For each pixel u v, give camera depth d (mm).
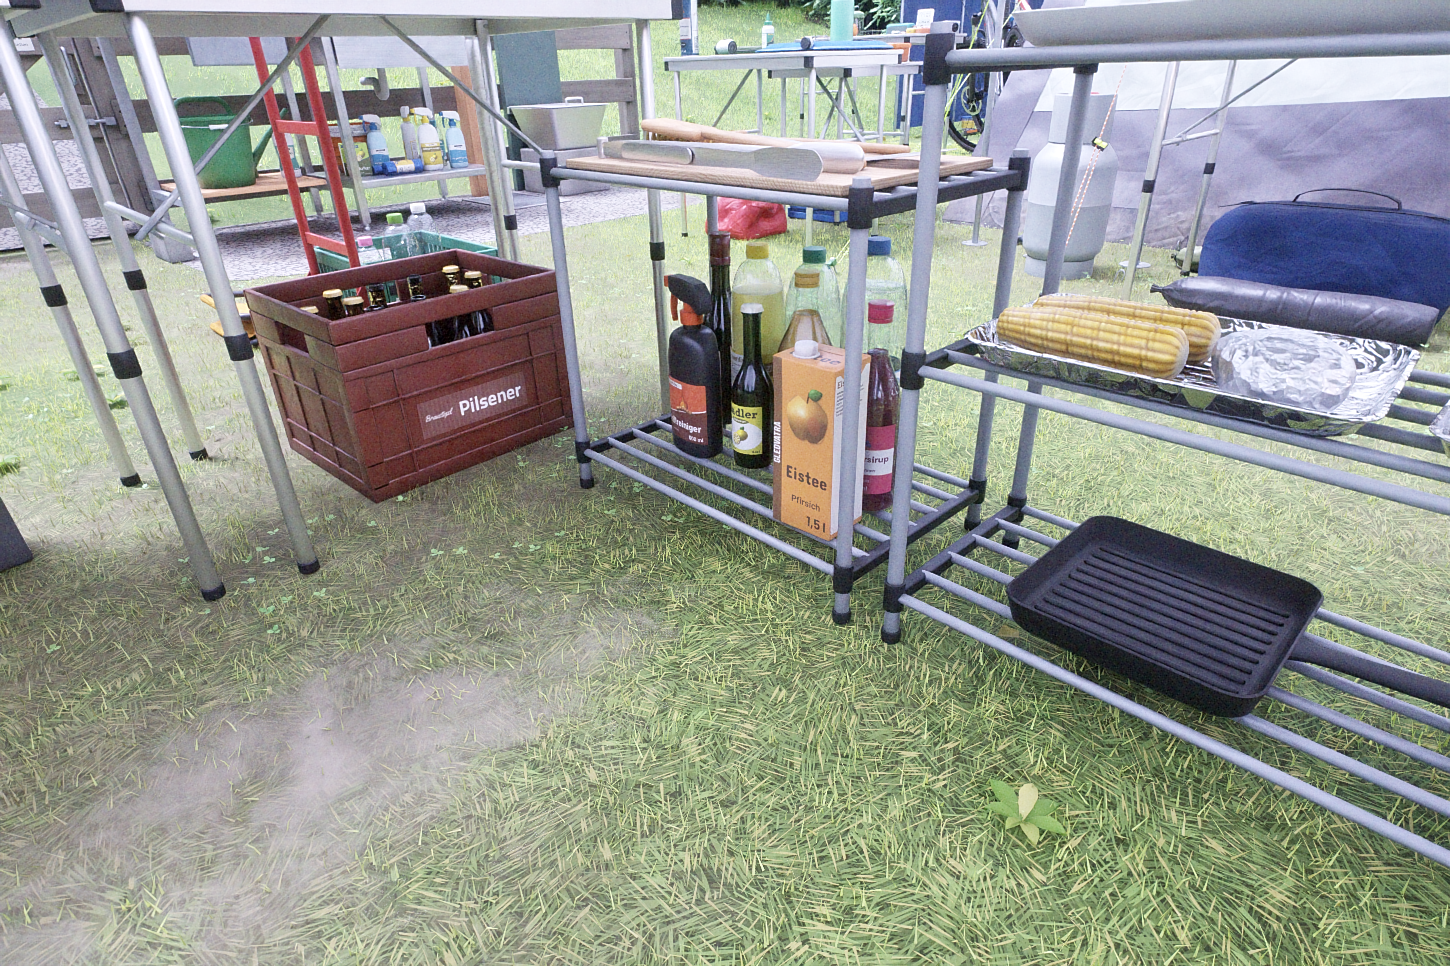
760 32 9277
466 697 871
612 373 1782
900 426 811
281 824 730
